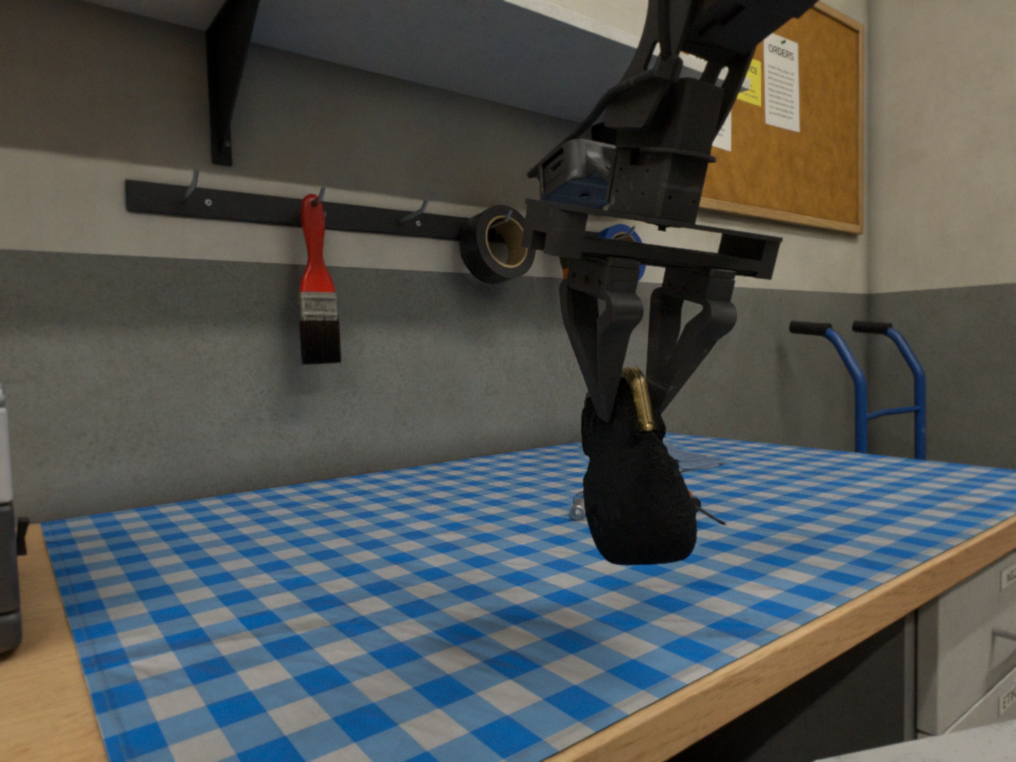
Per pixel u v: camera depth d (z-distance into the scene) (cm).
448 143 105.8
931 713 59.9
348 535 65.4
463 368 108.7
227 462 86.9
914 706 61.2
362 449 98.3
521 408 116.2
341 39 86.9
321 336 88.3
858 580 49.5
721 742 75.8
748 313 156.6
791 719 68.7
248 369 88.1
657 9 32.7
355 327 97.1
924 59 177.3
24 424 73.8
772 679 39.2
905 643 59.6
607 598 47.4
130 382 79.9
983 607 65.6
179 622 45.3
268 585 52.0
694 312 144.4
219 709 34.1
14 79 72.4
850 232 181.6
